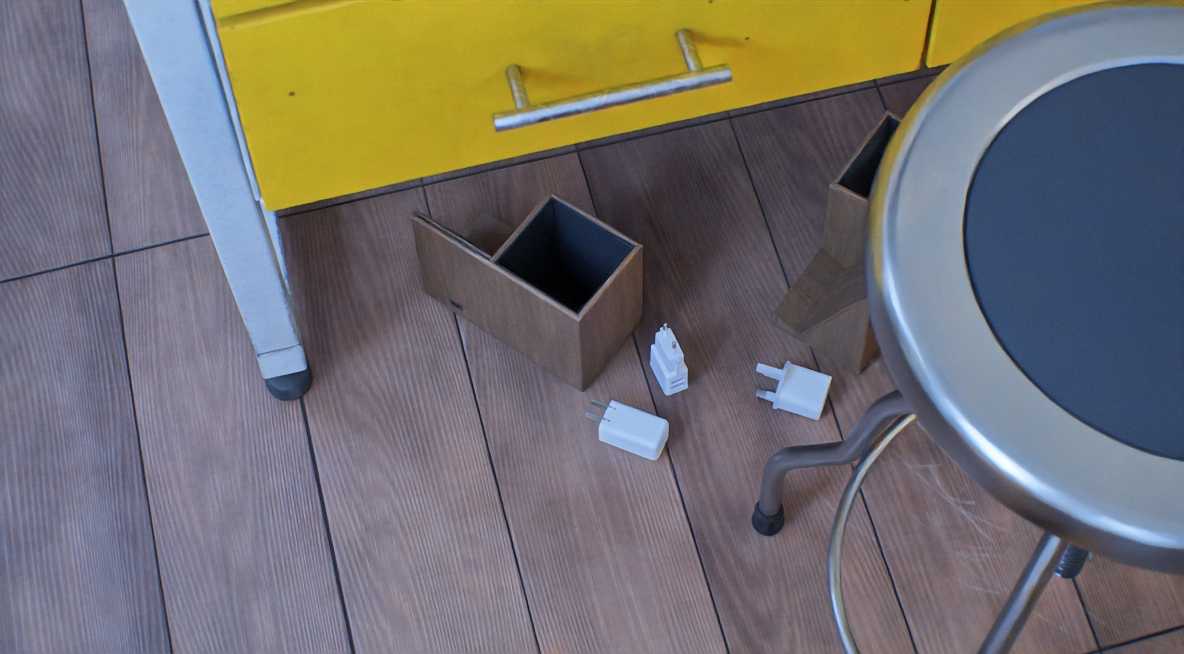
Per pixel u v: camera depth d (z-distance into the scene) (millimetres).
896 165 1094
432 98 1240
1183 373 1026
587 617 1643
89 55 1966
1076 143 1104
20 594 1663
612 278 1670
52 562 1678
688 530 1682
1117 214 1078
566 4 1197
